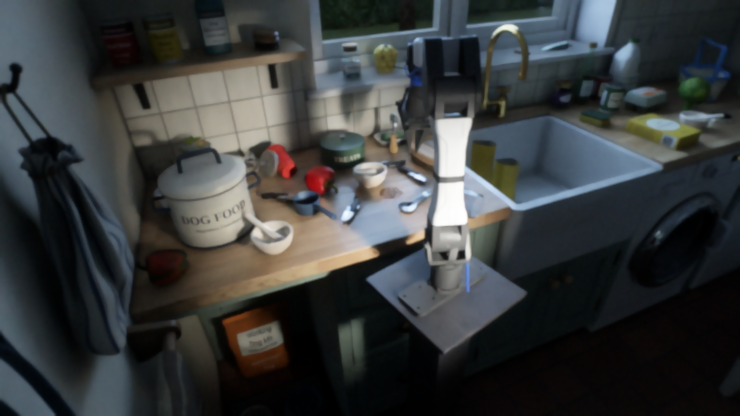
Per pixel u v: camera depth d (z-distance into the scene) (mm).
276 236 934
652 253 1525
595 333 1811
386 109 1467
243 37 1173
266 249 904
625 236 1363
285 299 1730
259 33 1055
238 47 1128
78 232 483
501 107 1583
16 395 395
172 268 840
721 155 1438
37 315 472
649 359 1685
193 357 1301
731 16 1911
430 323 748
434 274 788
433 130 701
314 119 1382
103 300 509
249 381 1674
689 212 1474
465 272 845
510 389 1602
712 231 1643
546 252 1226
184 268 865
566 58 1630
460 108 663
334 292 1030
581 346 1757
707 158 1337
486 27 1679
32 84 608
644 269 1571
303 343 1828
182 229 938
